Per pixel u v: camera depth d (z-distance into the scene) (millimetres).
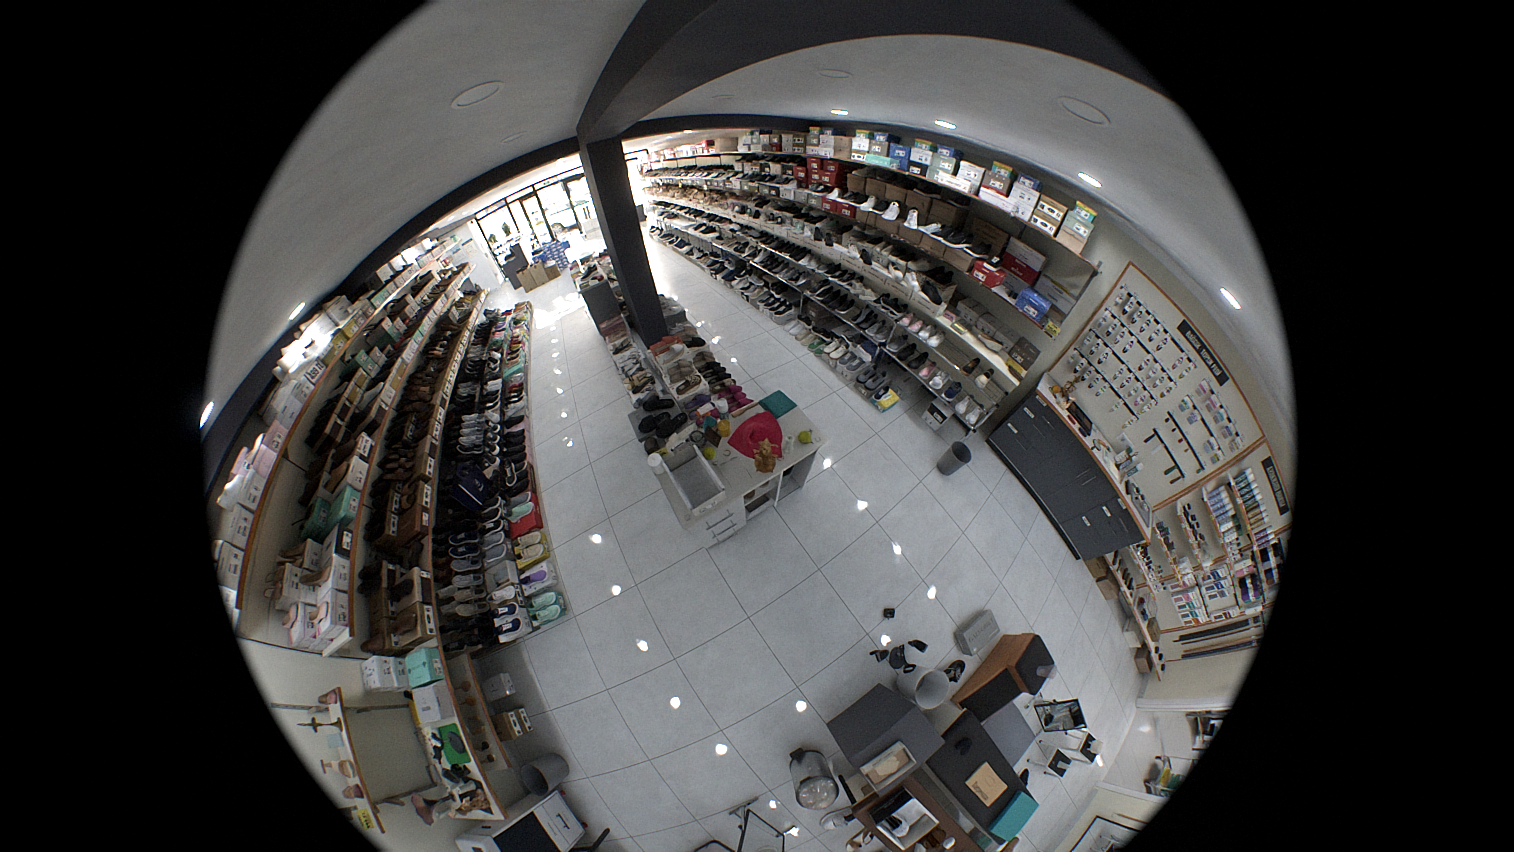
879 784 648
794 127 1884
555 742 1030
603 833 591
